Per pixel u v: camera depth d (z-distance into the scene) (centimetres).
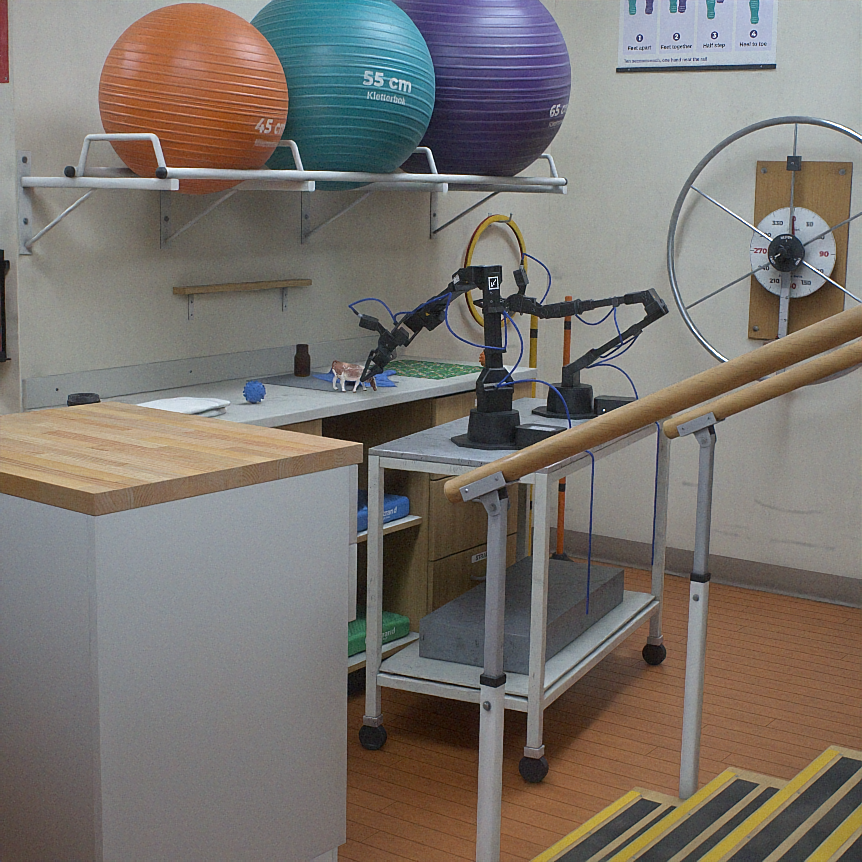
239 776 268.2
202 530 253.7
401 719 395.2
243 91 333.4
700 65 517.0
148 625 246.7
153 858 253.8
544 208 557.2
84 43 364.5
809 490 514.1
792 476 517.1
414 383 420.2
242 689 266.1
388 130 376.1
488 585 244.2
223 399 382.9
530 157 435.9
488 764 248.4
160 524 246.1
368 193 426.9
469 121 416.2
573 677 372.3
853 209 492.5
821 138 495.7
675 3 519.3
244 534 261.8
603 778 358.0
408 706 405.1
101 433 289.1
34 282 360.2
